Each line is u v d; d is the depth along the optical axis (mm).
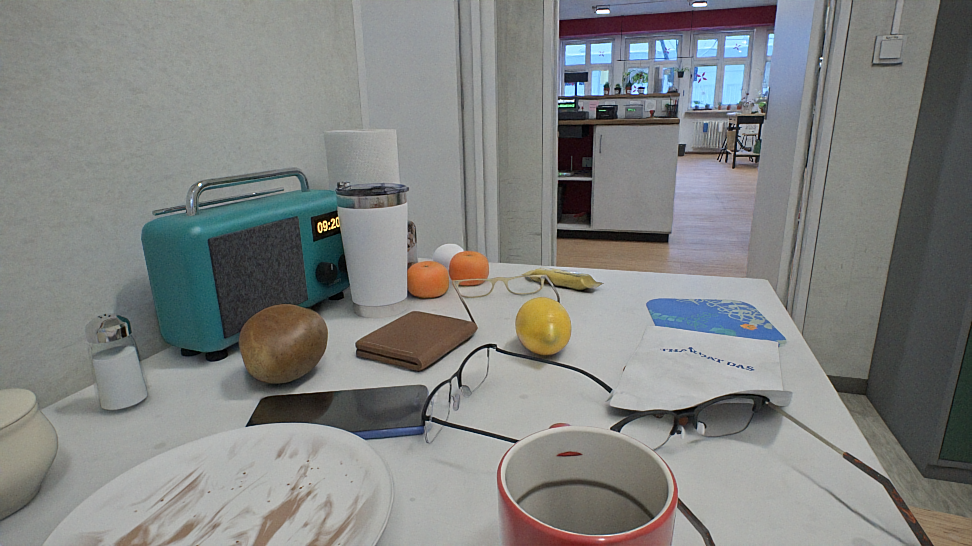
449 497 372
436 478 392
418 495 374
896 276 1735
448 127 1895
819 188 1795
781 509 354
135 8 584
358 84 1021
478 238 2013
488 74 1851
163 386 535
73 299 541
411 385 508
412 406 471
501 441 434
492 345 528
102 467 412
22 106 487
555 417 466
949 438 1439
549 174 2045
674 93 4275
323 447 409
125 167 585
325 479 381
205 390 525
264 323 510
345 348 613
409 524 348
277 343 499
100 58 551
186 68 651
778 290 2037
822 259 1851
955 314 1388
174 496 367
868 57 1661
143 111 601
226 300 570
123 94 577
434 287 758
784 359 563
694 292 774
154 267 559
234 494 370
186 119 656
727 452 414
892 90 1665
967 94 1398
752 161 10075
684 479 385
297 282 668
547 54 1931
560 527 294
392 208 666
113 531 334
